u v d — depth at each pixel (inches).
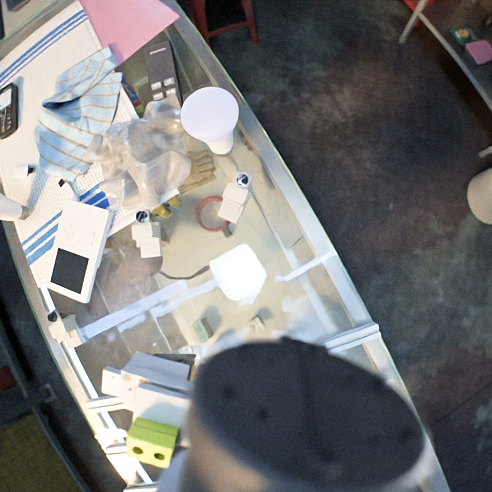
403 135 53.76
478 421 48.32
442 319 50.78
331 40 56.27
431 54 54.49
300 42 56.70
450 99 53.51
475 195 49.16
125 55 18.44
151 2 18.71
